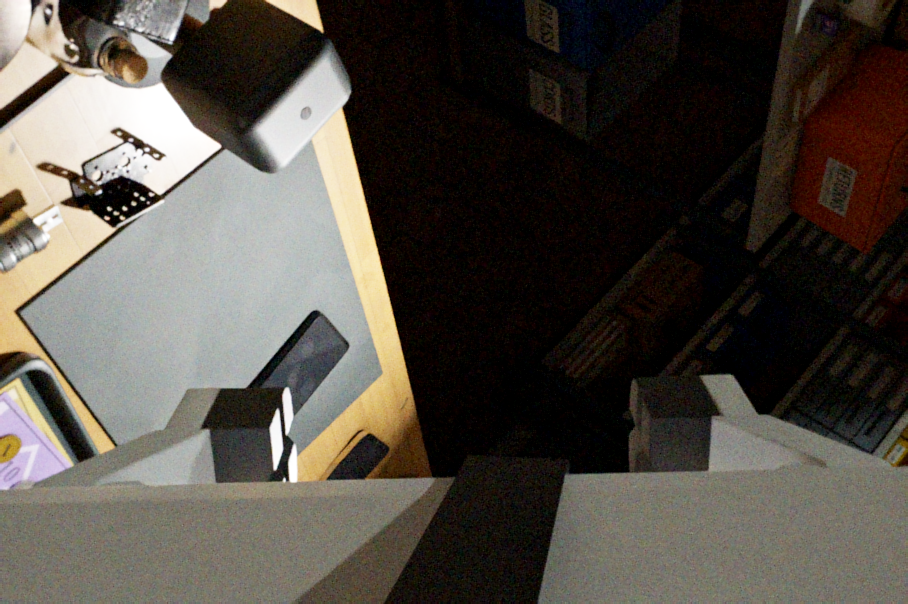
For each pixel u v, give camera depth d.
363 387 1.094
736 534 0.102
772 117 1.908
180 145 0.747
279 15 0.596
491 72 2.429
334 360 1.011
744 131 4.273
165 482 0.142
